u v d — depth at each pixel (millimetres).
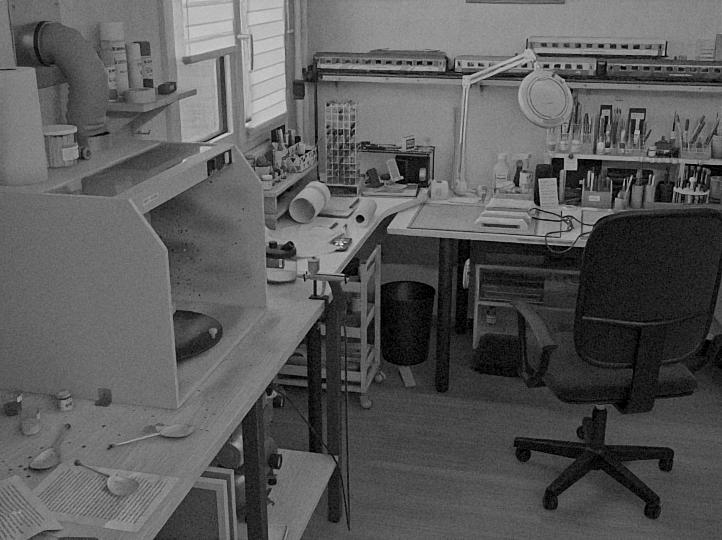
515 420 3565
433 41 4052
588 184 3907
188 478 1607
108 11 2449
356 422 3549
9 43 2032
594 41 3819
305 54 4064
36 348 1880
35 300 1841
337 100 4246
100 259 1772
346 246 3197
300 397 3754
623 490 3091
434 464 3251
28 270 1820
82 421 1801
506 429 3496
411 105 4172
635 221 2511
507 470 3213
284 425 3526
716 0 3730
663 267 2582
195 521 2241
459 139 4172
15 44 2044
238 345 2160
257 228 2296
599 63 3835
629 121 3915
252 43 3287
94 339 1839
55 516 1490
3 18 2004
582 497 3050
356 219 3478
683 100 3888
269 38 3620
